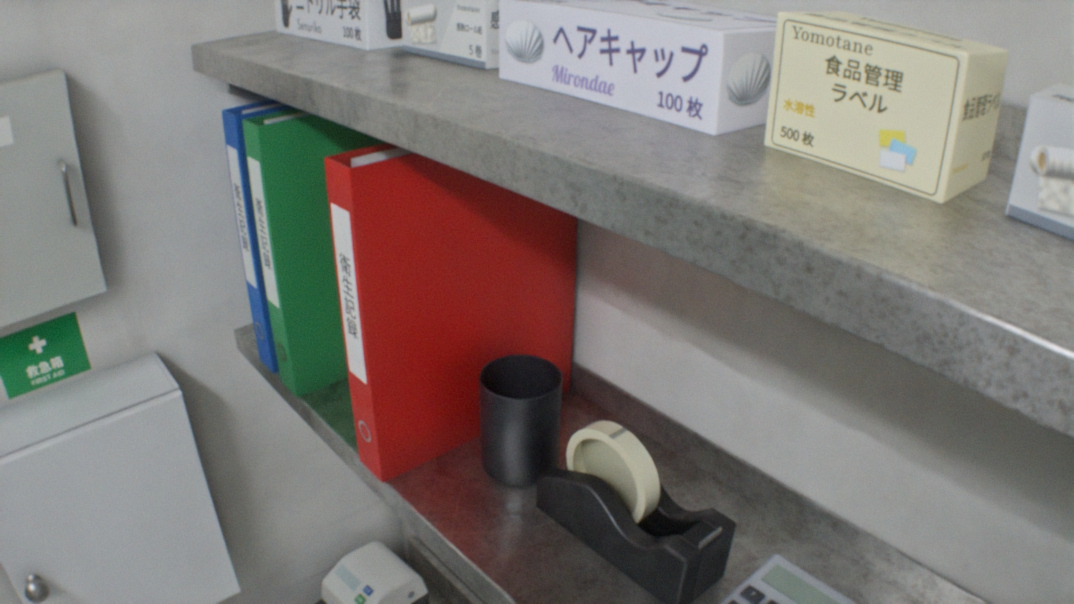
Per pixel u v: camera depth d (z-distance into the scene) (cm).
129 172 84.7
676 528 61.6
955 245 29.3
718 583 60.5
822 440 61.6
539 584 60.8
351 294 63.2
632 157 38.3
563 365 83.0
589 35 47.2
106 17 75.4
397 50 67.7
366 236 60.2
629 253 72.7
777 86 39.0
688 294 68.5
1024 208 32.0
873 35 33.6
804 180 35.9
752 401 66.4
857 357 56.6
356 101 53.2
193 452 91.6
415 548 133.7
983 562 51.7
